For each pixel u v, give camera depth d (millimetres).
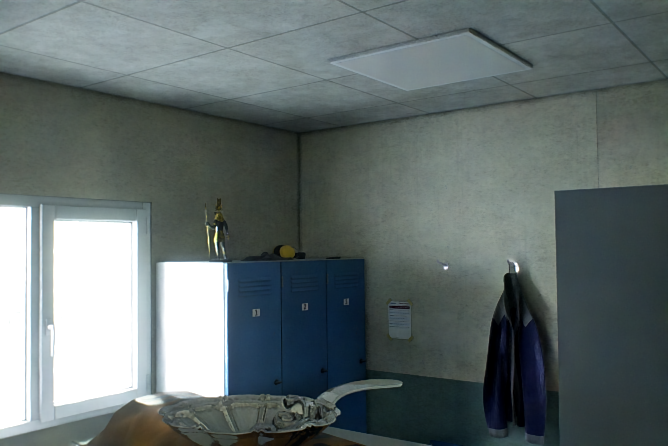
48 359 2844
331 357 3625
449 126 3631
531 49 2519
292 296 3381
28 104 2826
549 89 3163
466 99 3357
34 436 441
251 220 3894
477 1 2021
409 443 423
